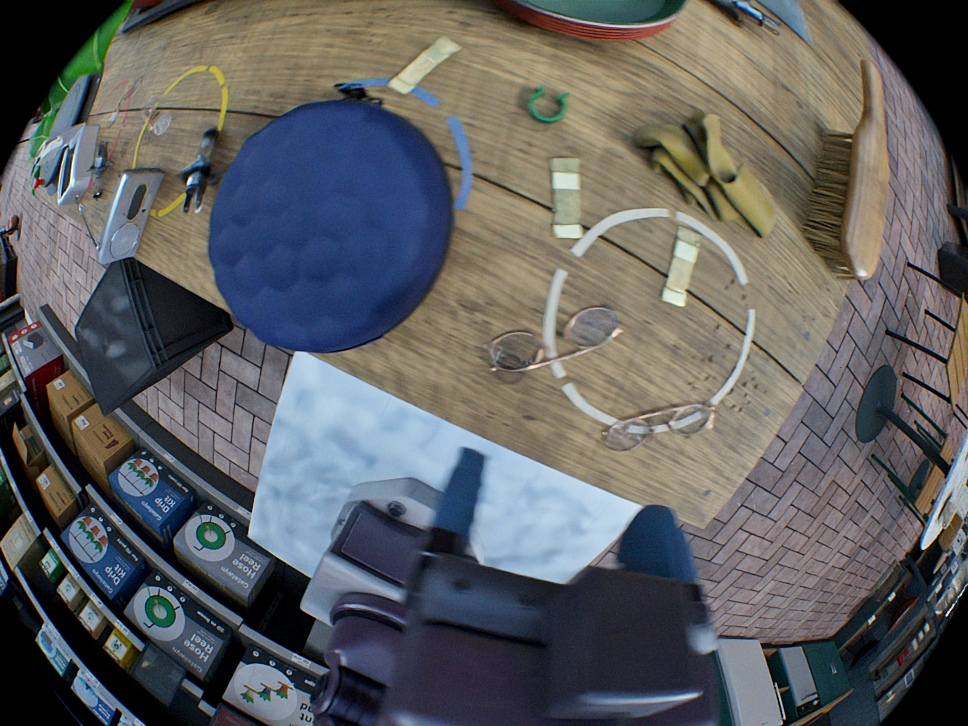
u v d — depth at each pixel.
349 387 0.501
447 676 0.067
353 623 0.373
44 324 1.158
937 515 0.394
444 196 0.210
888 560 1.428
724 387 0.286
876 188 0.137
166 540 1.129
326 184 0.186
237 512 1.335
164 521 1.102
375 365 0.310
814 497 1.226
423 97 0.225
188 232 0.277
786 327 0.259
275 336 0.222
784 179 0.210
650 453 0.317
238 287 0.211
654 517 0.147
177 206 0.266
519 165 0.243
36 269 1.168
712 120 0.190
